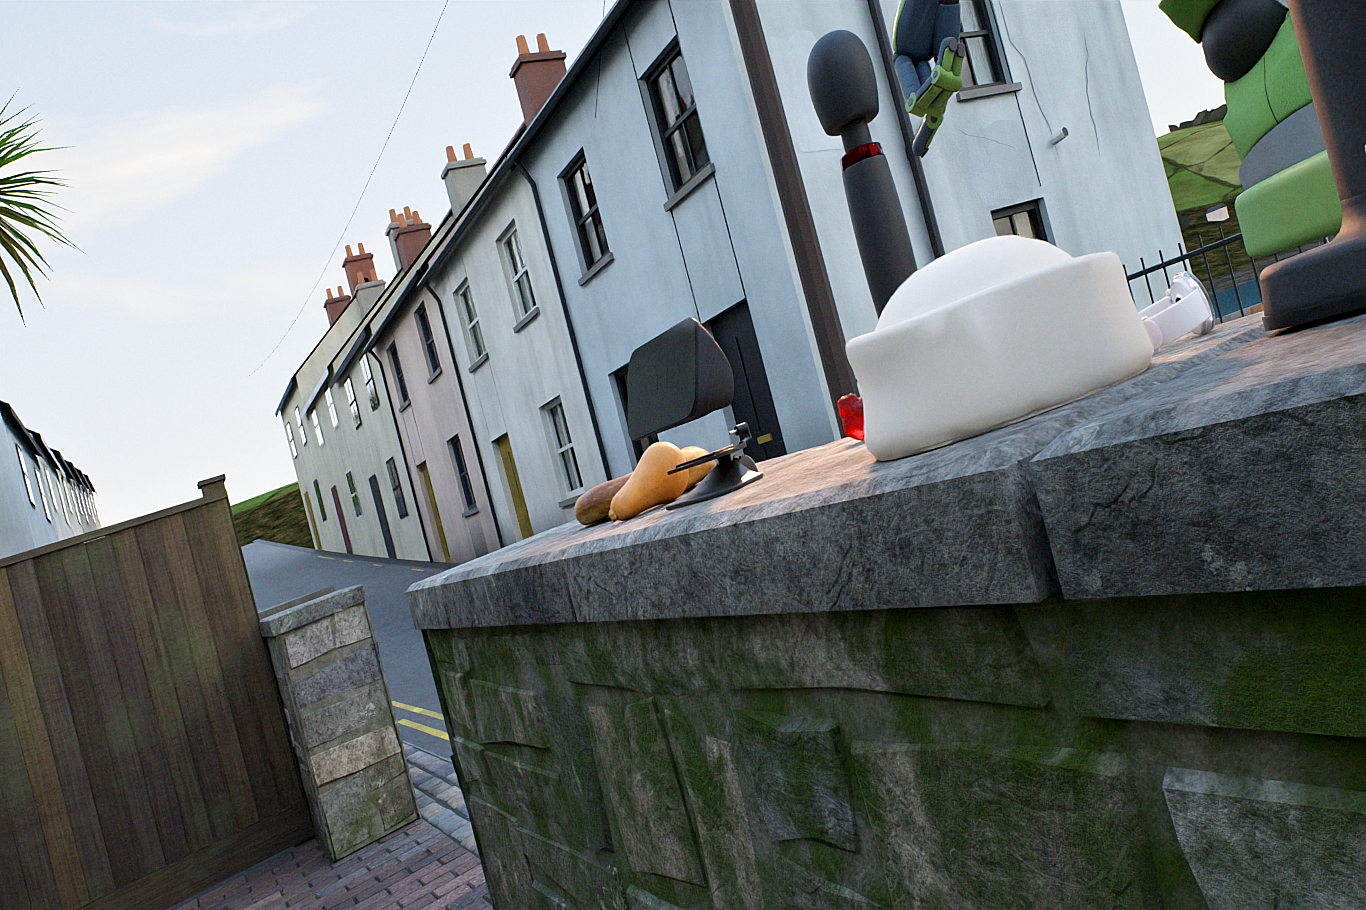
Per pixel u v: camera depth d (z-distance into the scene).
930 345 0.617
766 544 0.700
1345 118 0.510
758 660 0.779
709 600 0.792
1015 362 0.598
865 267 0.854
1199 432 0.405
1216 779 0.455
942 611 0.581
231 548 4.678
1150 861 0.499
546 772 1.340
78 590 4.349
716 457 0.940
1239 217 1.313
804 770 0.751
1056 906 0.557
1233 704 0.433
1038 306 0.597
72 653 4.304
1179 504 0.419
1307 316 0.520
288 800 4.658
